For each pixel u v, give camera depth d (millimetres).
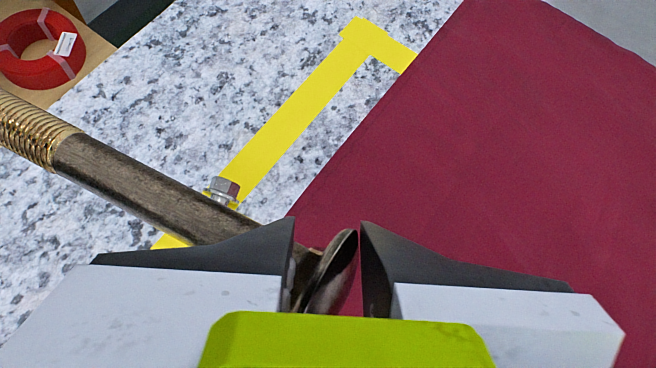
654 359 391
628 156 464
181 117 439
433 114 463
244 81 460
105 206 401
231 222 150
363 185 428
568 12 900
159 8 1585
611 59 507
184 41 471
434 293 86
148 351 67
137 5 1533
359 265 400
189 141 430
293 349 53
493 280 96
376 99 465
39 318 72
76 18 916
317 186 424
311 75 469
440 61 488
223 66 464
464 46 499
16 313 363
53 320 72
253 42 478
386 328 57
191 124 437
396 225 416
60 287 80
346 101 461
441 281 95
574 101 484
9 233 385
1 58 811
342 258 135
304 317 58
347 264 138
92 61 882
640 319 403
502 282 96
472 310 82
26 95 844
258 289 83
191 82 454
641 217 440
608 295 409
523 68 495
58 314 73
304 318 58
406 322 59
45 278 374
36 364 64
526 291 89
